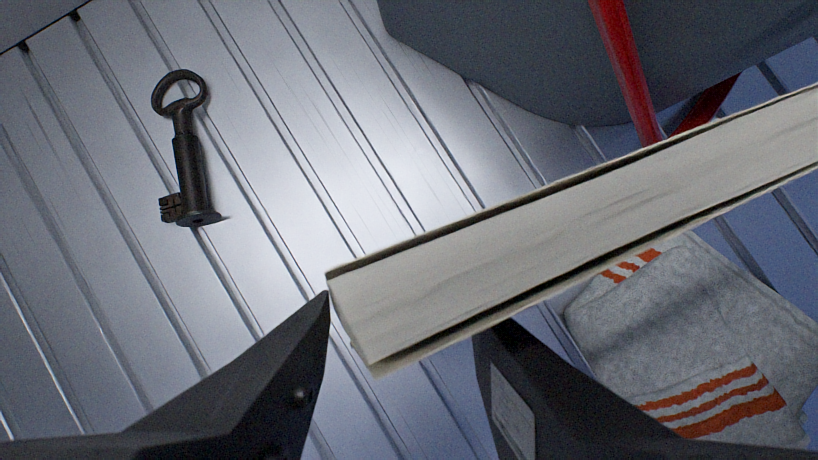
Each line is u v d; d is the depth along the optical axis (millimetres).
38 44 451
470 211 421
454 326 74
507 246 66
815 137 74
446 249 63
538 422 80
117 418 415
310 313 109
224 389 80
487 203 421
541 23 288
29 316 434
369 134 431
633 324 365
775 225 410
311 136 433
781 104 75
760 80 422
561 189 81
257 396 78
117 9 451
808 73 422
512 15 297
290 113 435
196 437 61
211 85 441
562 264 65
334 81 437
